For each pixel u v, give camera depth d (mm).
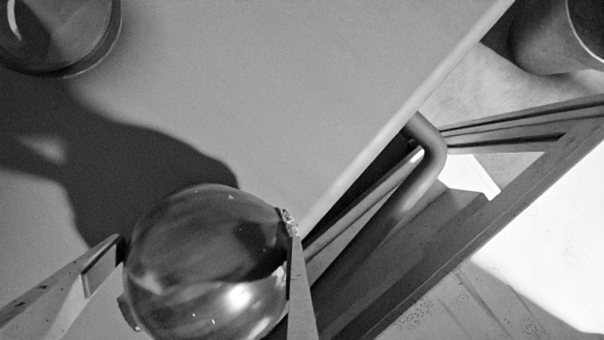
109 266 154
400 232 637
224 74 215
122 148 211
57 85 208
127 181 212
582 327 299
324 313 580
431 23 225
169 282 140
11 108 206
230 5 215
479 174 671
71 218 210
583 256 298
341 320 540
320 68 220
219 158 216
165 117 213
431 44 225
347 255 243
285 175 219
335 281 240
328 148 221
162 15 212
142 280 144
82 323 211
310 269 637
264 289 151
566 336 298
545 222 295
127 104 211
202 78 214
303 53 219
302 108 219
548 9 670
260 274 150
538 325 296
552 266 296
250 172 218
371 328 305
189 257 141
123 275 158
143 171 213
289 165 219
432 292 288
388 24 223
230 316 144
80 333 211
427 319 288
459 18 227
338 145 222
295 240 161
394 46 223
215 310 141
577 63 679
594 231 298
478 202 554
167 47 213
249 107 217
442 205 611
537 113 436
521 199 306
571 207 296
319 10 219
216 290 141
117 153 211
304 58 219
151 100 212
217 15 215
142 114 212
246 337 153
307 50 219
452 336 290
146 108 212
